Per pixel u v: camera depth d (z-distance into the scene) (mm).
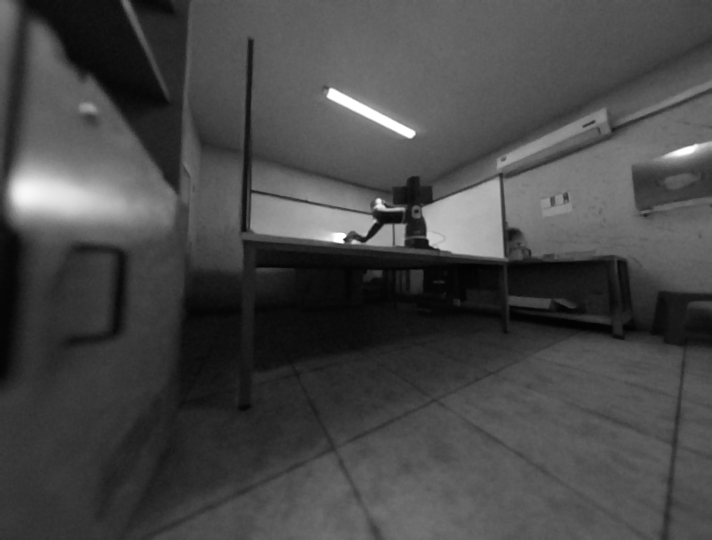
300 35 1286
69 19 321
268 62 1447
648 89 1502
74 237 174
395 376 802
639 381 763
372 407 611
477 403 630
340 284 2521
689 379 778
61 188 161
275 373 828
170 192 379
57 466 165
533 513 336
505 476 399
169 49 486
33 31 133
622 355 1018
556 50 1371
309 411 593
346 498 359
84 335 188
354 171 2932
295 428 526
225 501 354
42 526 154
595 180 1720
